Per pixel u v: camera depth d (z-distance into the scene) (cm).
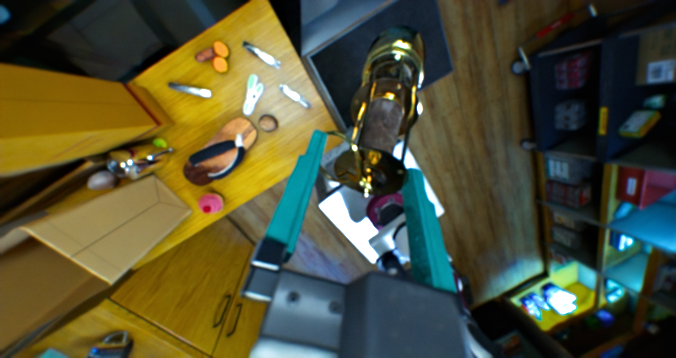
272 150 57.7
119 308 66.2
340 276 195.6
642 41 98.2
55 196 47.7
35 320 40.4
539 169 180.0
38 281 43.3
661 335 195.7
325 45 122.2
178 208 55.7
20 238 36.5
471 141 165.3
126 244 39.6
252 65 49.3
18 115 23.7
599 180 178.0
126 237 40.2
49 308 42.8
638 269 170.3
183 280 90.7
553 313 245.5
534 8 135.6
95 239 35.6
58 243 31.2
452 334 5.5
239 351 96.5
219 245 122.5
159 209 50.2
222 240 127.2
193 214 60.6
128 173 44.3
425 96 144.8
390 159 14.1
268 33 47.6
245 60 48.7
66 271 47.8
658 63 97.7
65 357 66.6
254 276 7.3
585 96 146.0
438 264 10.8
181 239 62.9
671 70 95.6
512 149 175.4
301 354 5.7
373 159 14.6
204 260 106.7
